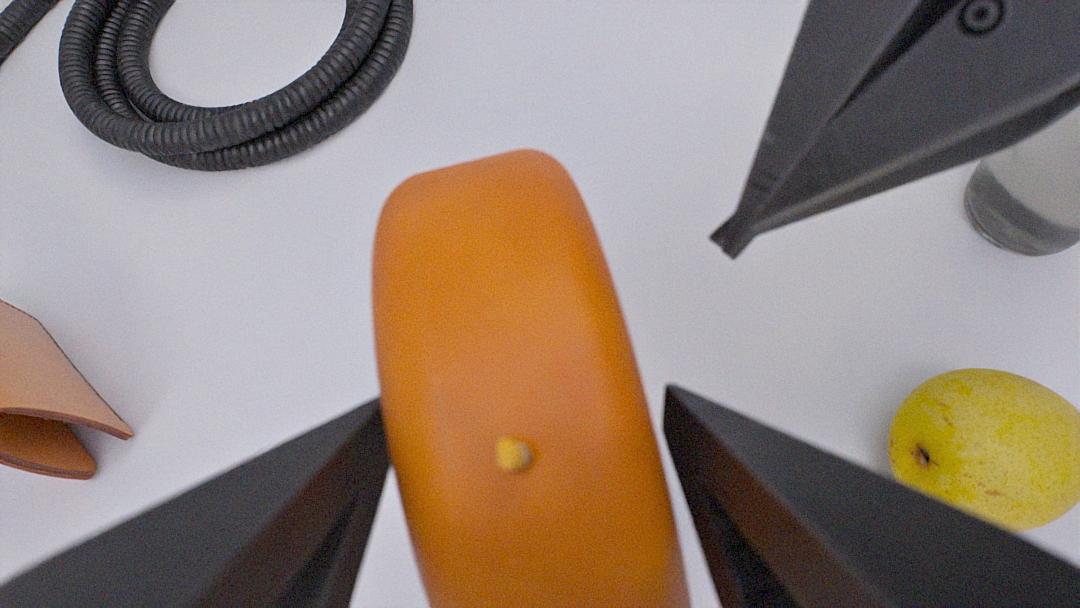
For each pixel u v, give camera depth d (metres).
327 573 0.090
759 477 0.077
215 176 0.384
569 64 0.386
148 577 0.060
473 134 0.374
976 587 0.054
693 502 0.102
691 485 0.103
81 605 0.056
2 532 0.315
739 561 0.089
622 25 0.393
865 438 0.288
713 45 0.380
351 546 0.095
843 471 0.077
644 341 0.316
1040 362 0.292
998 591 0.054
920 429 0.244
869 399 0.294
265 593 0.070
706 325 0.316
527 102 0.379
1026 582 0.054
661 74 0.376
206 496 0.076
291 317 0.342
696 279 0.325
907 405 0.255
